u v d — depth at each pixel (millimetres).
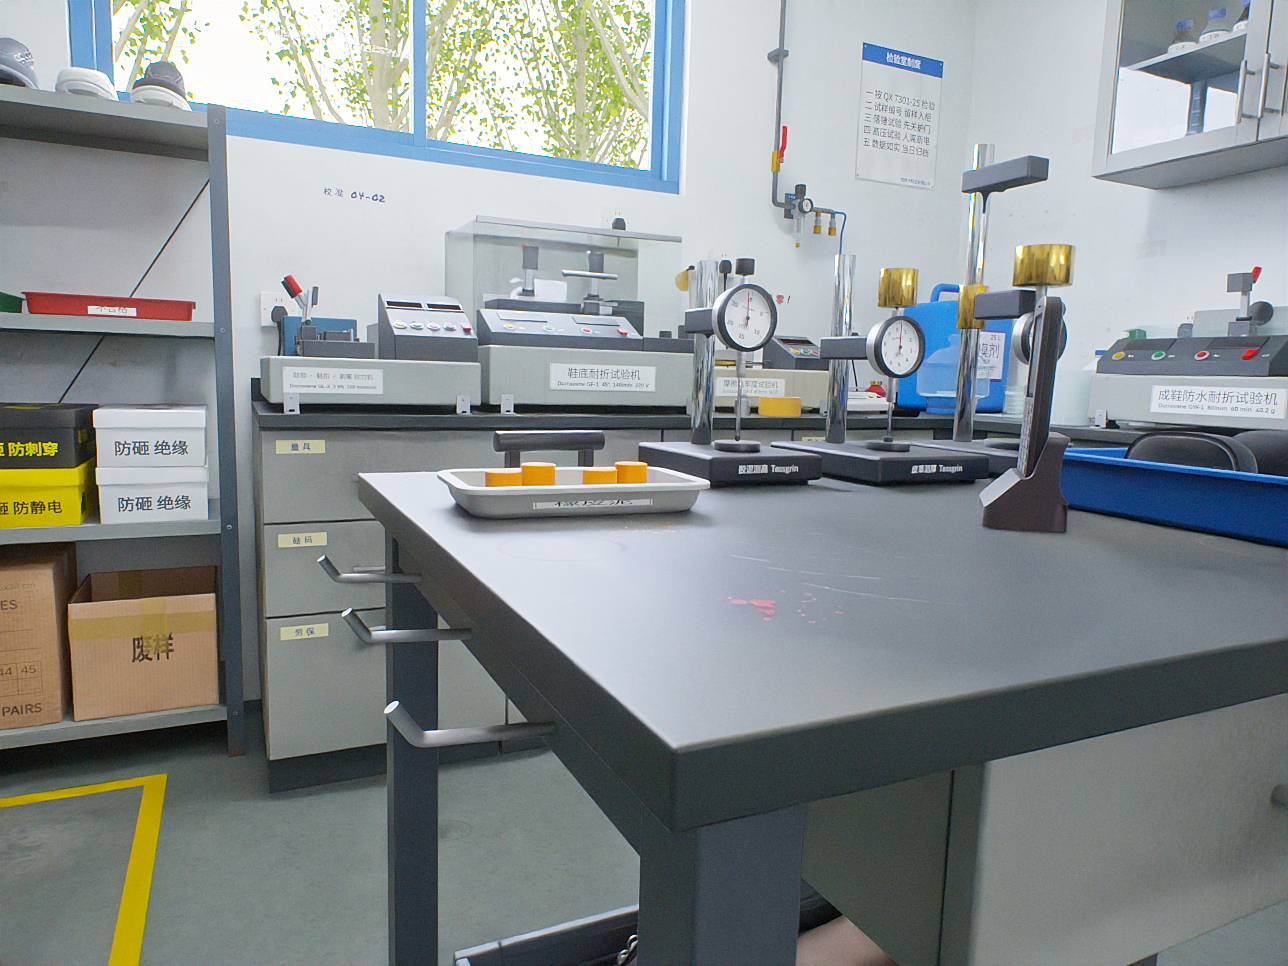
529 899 1468
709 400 863
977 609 372
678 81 2643
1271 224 2217
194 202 2090
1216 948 1393
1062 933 346
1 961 1280
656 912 283
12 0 1901
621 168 2646
